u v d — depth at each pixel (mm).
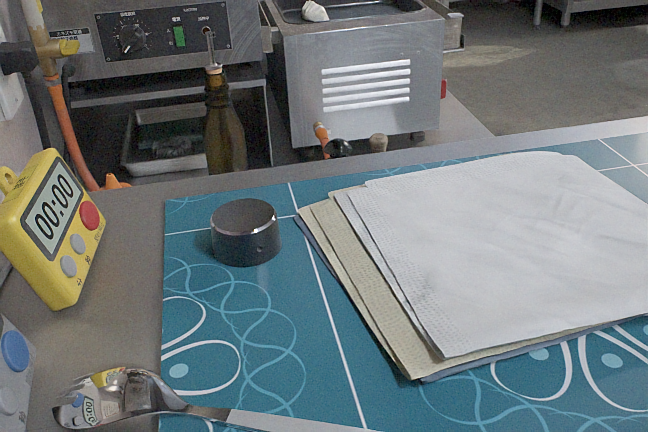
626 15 3423
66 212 340
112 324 313
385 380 270
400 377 271
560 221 343
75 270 324
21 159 799
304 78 1042
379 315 298
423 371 262
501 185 379
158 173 1108
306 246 358
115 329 310
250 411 256
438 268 314
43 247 307
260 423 251
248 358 286
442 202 366
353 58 1040
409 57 1058
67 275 318
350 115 1094
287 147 1177
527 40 3149
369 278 320
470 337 266
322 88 1058
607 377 265
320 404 261
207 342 296
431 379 262
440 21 1035
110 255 364
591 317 273
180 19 952
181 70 1081
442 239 335
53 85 865
